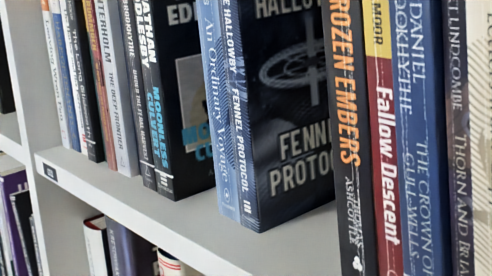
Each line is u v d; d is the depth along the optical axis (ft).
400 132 1.111
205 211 1.657
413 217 1.125
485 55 0.965
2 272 3.140
